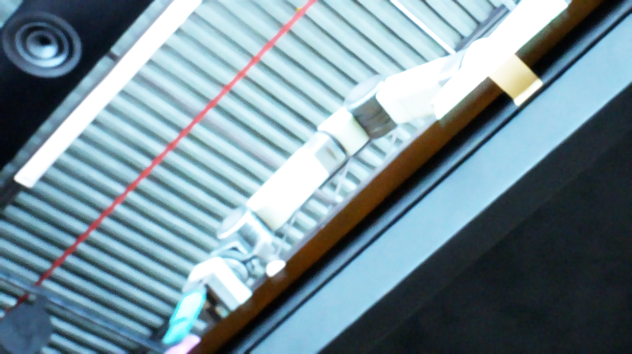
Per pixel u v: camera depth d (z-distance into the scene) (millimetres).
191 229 4150
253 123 3868
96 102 2598
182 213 4112
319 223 3637
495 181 369
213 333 469
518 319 481
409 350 478
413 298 380
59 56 2417
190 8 2491
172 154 3906
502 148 386
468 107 424
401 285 375
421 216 403
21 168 3214
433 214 394
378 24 3757
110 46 2678
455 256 371
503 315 477
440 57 3910
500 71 402
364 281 402
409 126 4088
